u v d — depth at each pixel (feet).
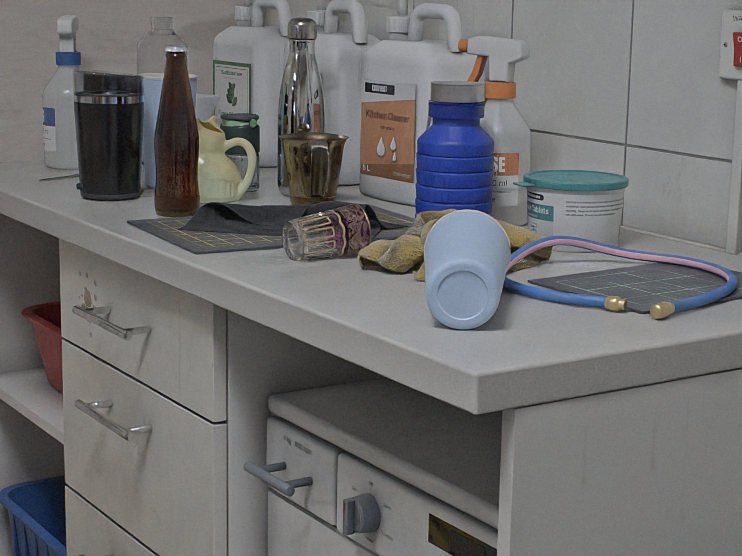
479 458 5.129
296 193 6.893
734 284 5.194
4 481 8.639
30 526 7.984
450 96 6.076
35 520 8.659
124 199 7.096
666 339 4.571
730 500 4.823
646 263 5.763
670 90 6.228
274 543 5.930
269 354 5.846
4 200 7.300
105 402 6.600
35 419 7.756
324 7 7.882
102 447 6.757
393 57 7.012
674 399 4.601
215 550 5.880
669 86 6.231
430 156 6.113
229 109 8.423
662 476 4.634
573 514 4.458
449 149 6.068
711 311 4.962
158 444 6.231
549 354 4.367
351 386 5.983
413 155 6.959
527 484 4.337
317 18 7.838
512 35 7.077
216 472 5.819
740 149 5.879
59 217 6.703
